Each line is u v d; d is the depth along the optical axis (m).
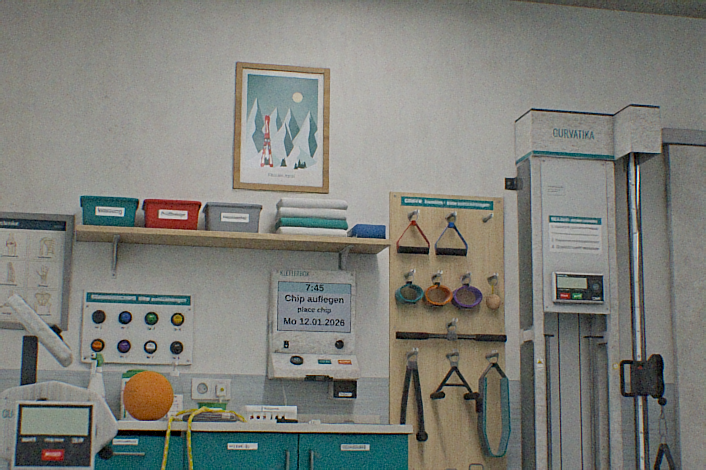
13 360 4.550
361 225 4.690
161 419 4.613
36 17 4.797
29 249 4.630
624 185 5.226
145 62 4.861
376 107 5.041
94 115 4.779
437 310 4.923
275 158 4.904
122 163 4.770
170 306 4.693
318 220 4.683
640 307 4.849
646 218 5.221
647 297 5.158
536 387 4.765
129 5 4.888
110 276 4.683
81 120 4.764
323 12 5.064
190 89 4.882
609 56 5.319
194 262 4.764
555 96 5.228
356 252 4.886
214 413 4.294
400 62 5.100
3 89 4.719
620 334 5.102
